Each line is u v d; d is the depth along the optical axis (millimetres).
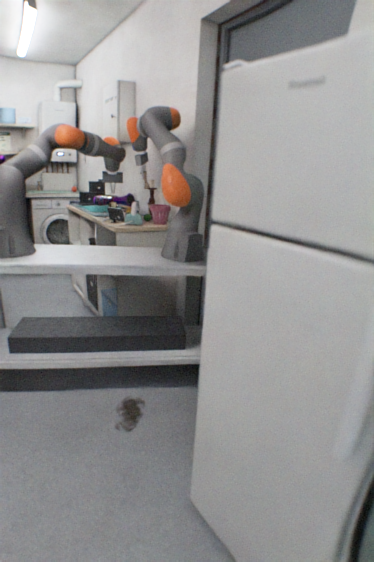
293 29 1483
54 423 1620
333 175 568
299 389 695
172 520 1173
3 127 3770
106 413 1714
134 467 1404
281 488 775
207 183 2142
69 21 2676
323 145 575
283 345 719
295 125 620
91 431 1588
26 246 1700
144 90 2470
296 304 674
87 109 3715
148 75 2389
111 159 2121
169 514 1197
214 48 1882
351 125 523
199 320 2464
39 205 3769
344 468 612
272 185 690
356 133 518
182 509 1222
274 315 730
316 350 645
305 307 655
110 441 1536
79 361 1786
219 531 1058
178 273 1691
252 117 713
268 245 719
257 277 761
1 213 1598
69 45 3238
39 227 3855
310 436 683
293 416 719
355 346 572
